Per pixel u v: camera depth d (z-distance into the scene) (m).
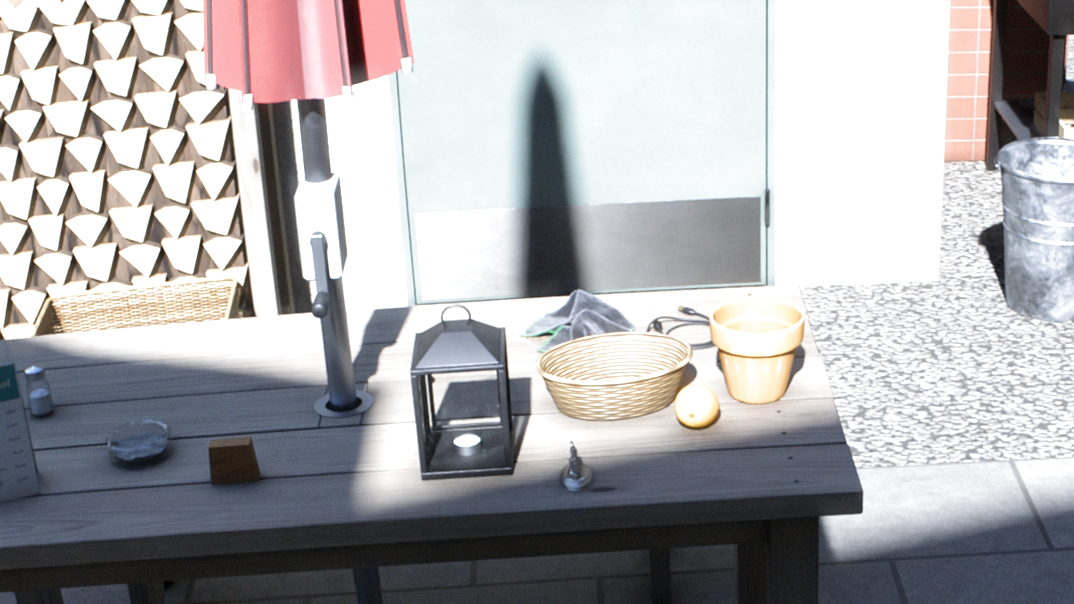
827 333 4.822
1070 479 4.189
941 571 3.846
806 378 2.894
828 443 2.720
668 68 4.688
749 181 4.893
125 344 2.986
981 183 5.814
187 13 4.075
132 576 2.570
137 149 4.222
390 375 2.885
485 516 2.529
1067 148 4.945
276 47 2.397
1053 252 4.795
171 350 2.965
